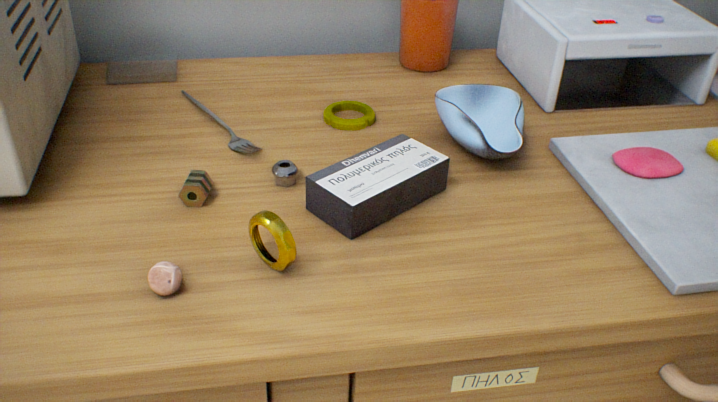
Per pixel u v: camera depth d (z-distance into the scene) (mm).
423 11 809
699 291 523
